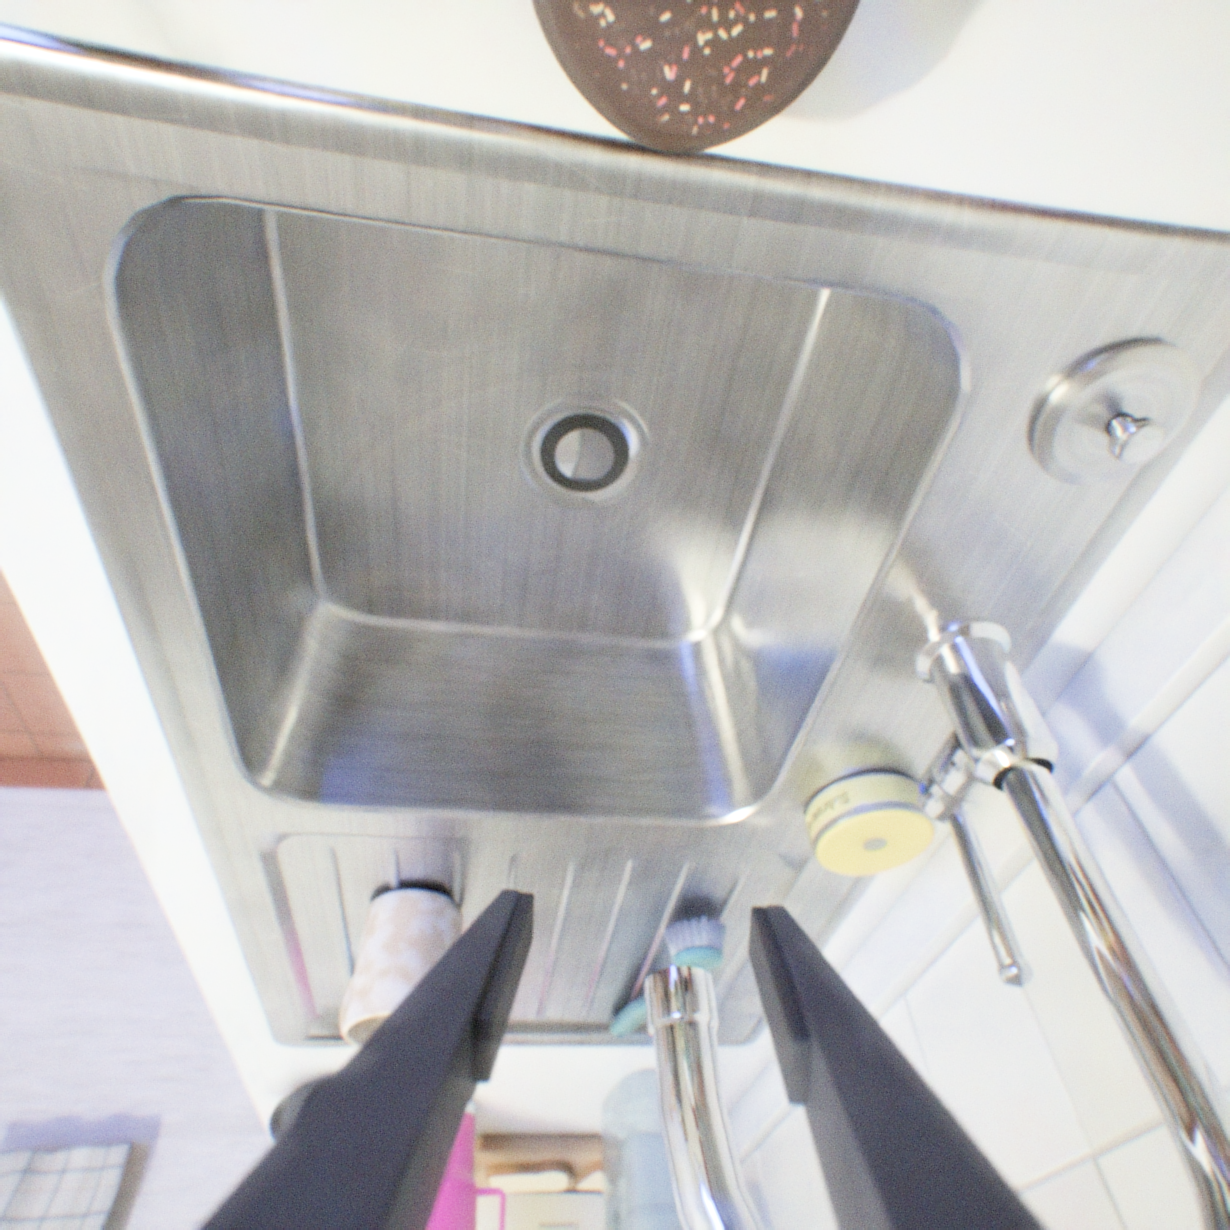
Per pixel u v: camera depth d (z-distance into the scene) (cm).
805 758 52.9
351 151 27.6
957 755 43.3
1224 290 32.7
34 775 185.7
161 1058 150.1
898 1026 69.0
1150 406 35.1
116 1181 131.4
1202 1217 27.5
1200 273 32.0
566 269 46.9
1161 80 27.8
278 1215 5.4
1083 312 32.9
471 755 58.4
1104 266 31.6
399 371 50.6
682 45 20.0
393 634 64.7
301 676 58.4
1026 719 40.2
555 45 20.0
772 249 30.5
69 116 26.6
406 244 45.5
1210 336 34.0
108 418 33.9
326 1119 6.4
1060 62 27.2
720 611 66.1
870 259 31.0
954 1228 5.6
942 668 44.5
